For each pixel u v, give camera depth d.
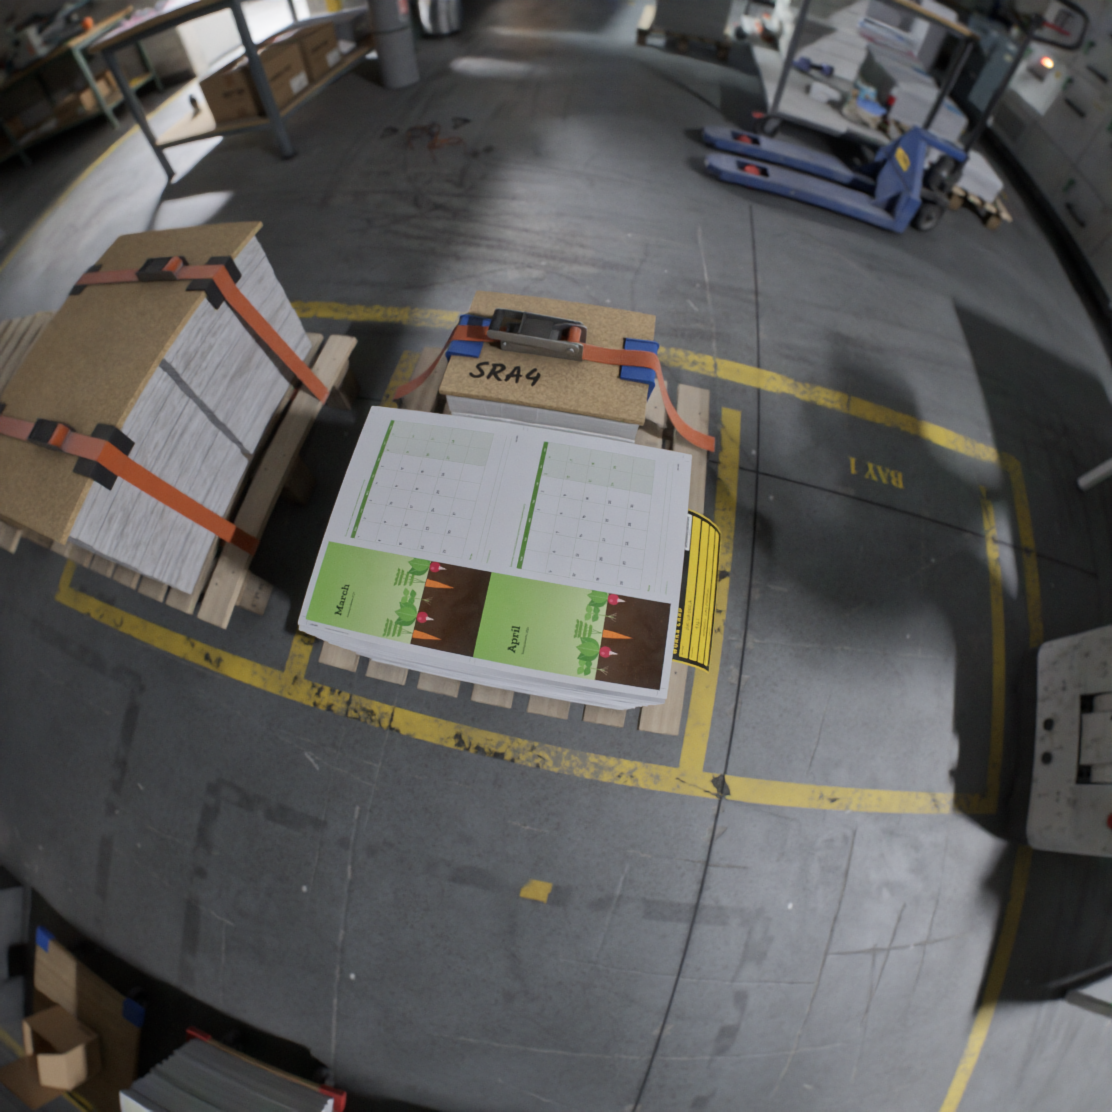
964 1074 0.606
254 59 1.210
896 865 0.847
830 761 0.936
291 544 1.089
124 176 1.835
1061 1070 0.527
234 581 0.914
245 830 0.874
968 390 1.287
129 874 0.810
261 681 0.984
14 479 0.583
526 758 0.946
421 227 1.463
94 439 0.596
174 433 0.757
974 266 1.544
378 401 1.218
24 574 1.050
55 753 0.891
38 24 1.312
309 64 1.531
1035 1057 0.576
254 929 0.798
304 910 0.823
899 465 1.178
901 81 1.690
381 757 0.941
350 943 0.805
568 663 0.566
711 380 1.248
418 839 0.888
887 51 1.952
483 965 0.800
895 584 1.067
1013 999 0.672
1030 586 1.063
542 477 0.643
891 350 1.321
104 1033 0.557
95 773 0.885
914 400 1.257
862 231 1.543
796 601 1.054
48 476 0.582
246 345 0.883
